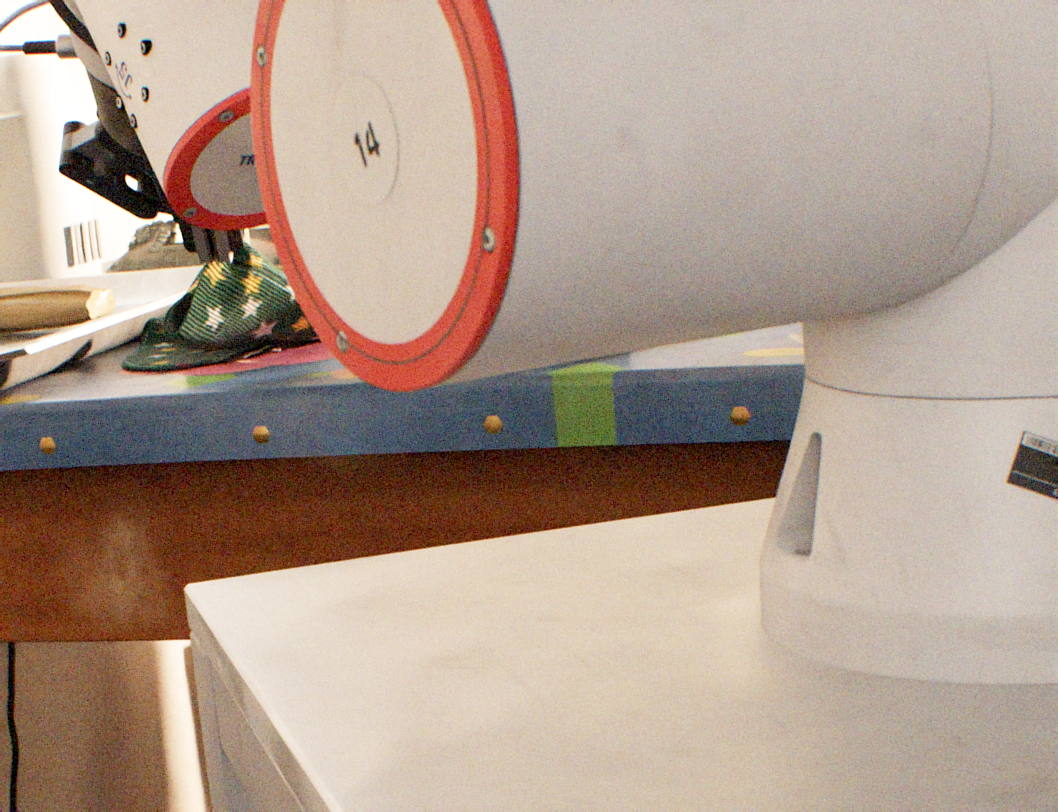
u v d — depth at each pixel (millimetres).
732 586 658
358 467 1016
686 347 964
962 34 479
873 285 509
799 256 482
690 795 484
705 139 449
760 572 608
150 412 989
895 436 548
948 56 477
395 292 479
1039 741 492
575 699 563
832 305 513
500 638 628
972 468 535
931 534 541
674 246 459
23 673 1770
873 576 552
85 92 1870
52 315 1258
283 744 563
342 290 501
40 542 1085
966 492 536
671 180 448
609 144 437
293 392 964
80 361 1142
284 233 520
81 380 1066
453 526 1010
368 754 537
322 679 606
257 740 625
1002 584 532
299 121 500
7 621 1106
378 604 682
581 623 635
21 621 1103
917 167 481
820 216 475
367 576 720
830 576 563
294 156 506
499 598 673
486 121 429
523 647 616
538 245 440
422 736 547
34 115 1500
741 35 450
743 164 456
